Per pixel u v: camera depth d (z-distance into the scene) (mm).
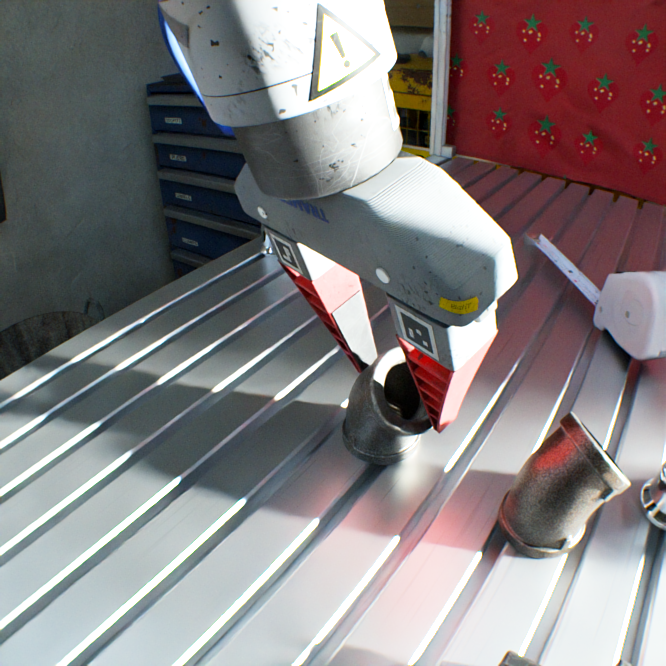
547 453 214
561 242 517
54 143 1355
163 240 1841
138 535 238
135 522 250
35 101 1256
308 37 119
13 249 1361
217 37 119
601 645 181
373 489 262
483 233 148
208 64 127
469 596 220
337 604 209
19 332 1399
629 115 617
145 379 342
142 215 1724
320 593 213
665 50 546
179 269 1810
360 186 156
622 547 220
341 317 255
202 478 270
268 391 330
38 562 221
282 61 122
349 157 149
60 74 1285
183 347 372
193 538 238
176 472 273
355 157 150
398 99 985
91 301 1373
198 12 115
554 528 209
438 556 227
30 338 1428
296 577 220
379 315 406
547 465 210
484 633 192
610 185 684
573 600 200
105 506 252
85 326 1433
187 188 1573
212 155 1435
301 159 148
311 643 193
